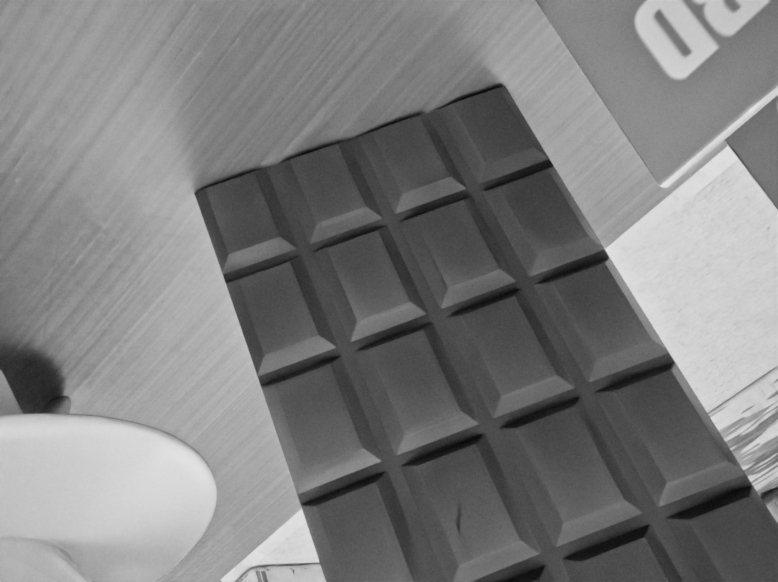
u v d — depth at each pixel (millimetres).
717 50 94
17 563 206
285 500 357
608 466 172
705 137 93
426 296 196
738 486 171
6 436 191
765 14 91
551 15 108
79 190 204
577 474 172
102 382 260
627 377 183
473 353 187
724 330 374
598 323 187
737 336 383
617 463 175
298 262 202
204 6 180
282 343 190
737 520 165
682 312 349
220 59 190
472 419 181
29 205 203
